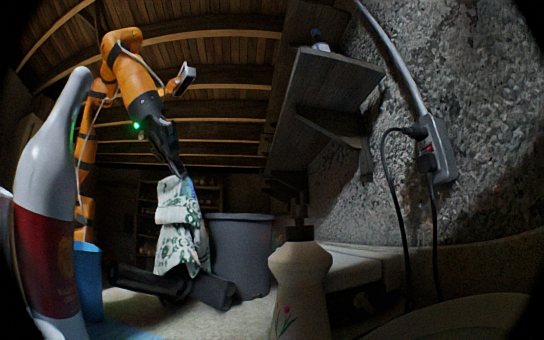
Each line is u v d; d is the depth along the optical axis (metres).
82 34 0.481
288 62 0.657
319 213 0.815
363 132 0.465
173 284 0.222
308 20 0.472
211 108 1.472
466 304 0.055
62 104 0.075
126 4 0.495
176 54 0.985
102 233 2.110
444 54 0.181
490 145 0.123
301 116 0.462
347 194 0.573
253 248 0.336
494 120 0.111
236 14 0.773
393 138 0.359
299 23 0.485
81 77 0.092
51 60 0.429
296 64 0.337
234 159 2.630
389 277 0.207
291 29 0.509
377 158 0.423
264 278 0.336
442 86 0.206
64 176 0.074
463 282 0.114
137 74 0.246
